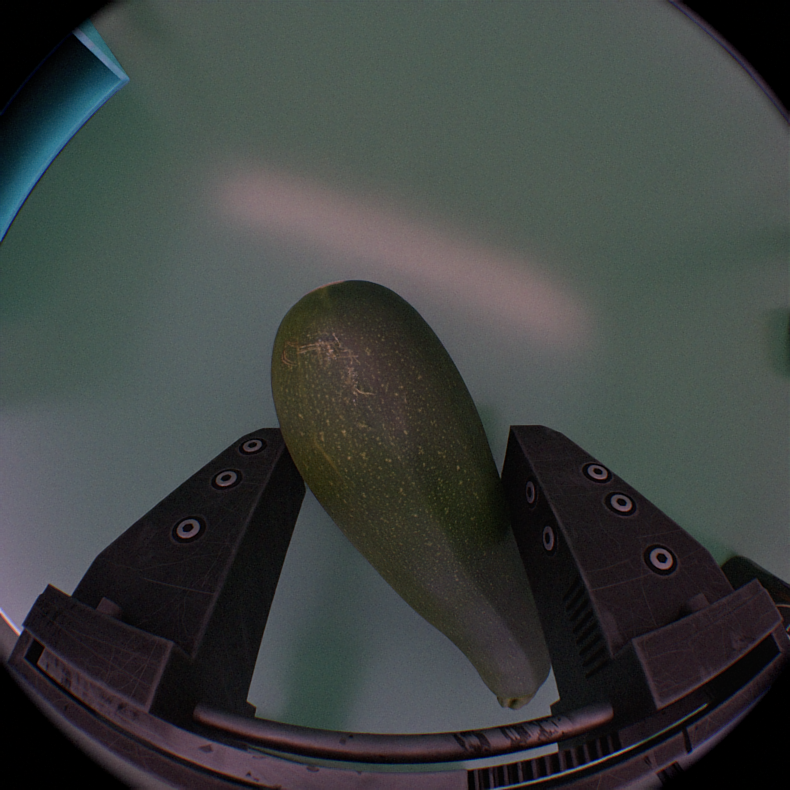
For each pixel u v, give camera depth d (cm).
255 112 11.1
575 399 12.6
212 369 12.0
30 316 11.3
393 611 13.0
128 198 11.2
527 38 11.0
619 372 12.5
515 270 12.1
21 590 12.6
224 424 12.2
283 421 7.7
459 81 11.3
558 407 12.5
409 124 11.5
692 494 13.3
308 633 13.0
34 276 11.1
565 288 12.2
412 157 11.6
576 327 12.3
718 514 13.5
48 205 10.8
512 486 9.4
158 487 12.3
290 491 9.3
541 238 12.0
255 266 11.8
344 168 11.6
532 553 7.4
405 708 13.7
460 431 7.7
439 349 8.1
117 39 9.4
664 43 10.8
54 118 9.5
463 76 11.3
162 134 11.0
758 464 13.5
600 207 12.0
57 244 11.1
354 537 8.3
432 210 11.8
